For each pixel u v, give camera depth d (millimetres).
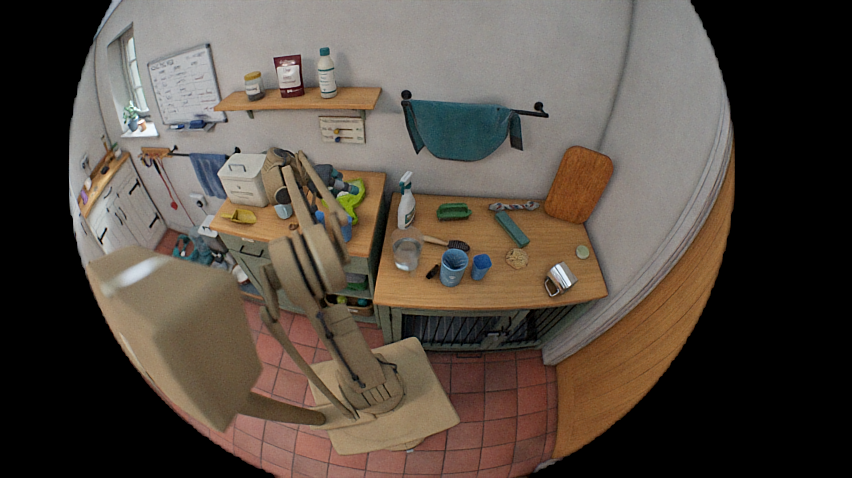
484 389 1164
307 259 325
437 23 905
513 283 965
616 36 796
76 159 871
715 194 359
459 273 907
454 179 1318
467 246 1083
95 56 889
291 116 1192
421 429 491
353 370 400
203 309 142
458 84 1039
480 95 1055
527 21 851
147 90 1135
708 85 347
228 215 1032
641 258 714
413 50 976
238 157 1125
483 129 1006
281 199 614
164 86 1107
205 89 1116
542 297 900
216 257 1592
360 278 1257
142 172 1602
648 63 688
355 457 799
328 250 338
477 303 908
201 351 123
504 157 1216
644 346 546
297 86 996
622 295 756
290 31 955
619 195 929
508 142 1168
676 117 565
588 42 846
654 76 665
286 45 992
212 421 88
